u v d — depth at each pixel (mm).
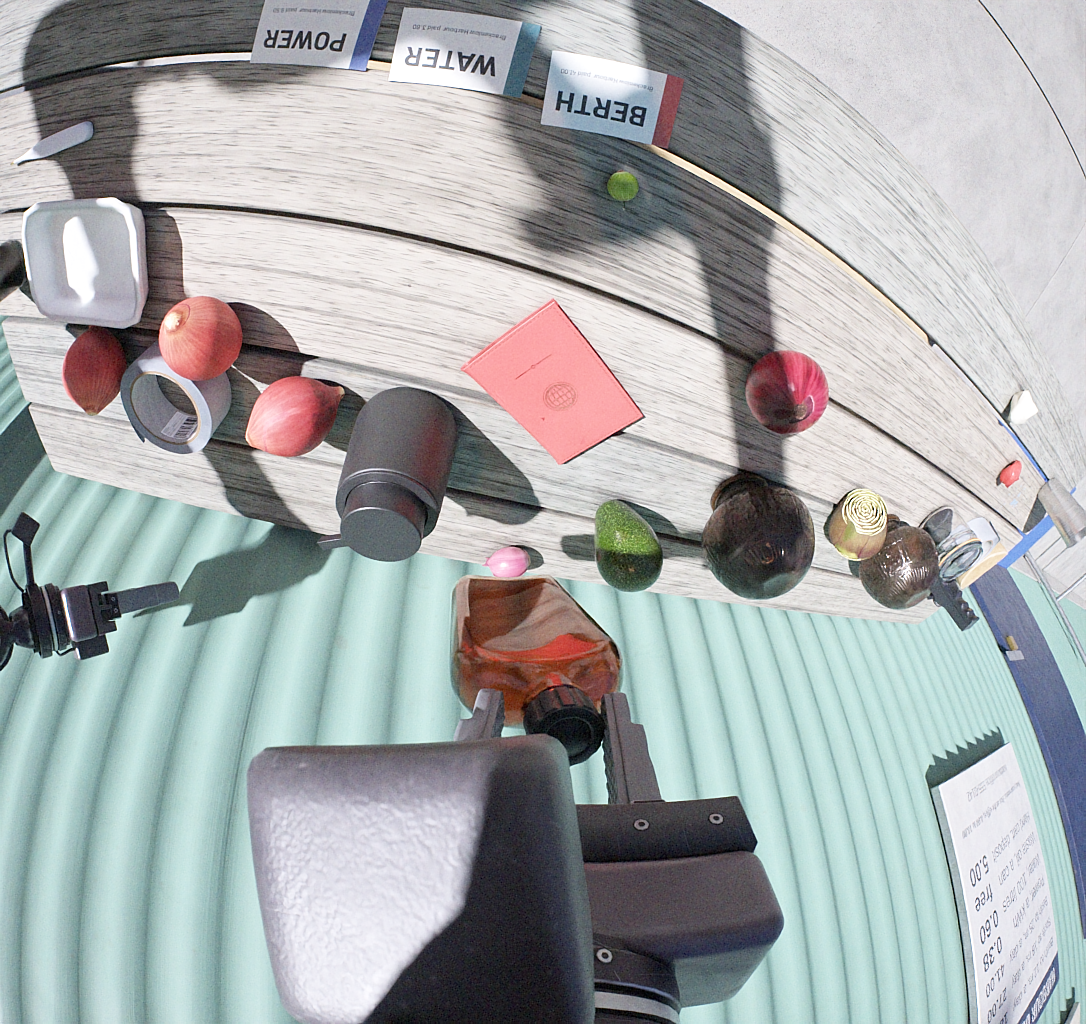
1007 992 243
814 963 354
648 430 439
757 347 370
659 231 294
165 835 262
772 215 718
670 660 622
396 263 301
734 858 85
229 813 306
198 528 484
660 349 373
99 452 386
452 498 494
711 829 97
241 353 337
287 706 399
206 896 239
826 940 373
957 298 311
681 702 584
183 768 315
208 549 467
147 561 419
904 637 910
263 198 243
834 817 517
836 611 785
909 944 371
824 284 320
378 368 370
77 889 172
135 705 326
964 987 301
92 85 119
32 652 280
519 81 207
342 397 377
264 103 189
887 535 528
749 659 688
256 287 295
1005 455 479
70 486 412
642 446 456
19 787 189
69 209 171
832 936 375
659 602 692
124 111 150
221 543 474
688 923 69
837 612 789
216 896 246
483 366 366
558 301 337
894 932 381
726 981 67
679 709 569
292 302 311
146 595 328
